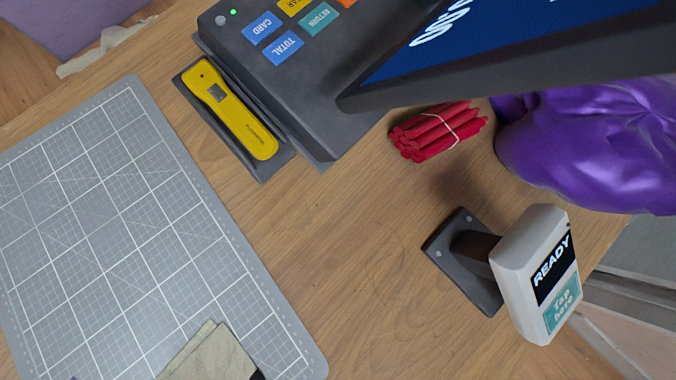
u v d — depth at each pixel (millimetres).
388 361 238
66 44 1276
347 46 275
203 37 318
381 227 270
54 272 268
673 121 208
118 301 258
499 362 234
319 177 287
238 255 266
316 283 258
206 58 322
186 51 340
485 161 285
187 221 277
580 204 236
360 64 268
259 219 277
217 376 236
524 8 111
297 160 293
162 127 309
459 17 158
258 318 249
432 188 279
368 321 247
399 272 258
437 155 289
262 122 290
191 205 282
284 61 273
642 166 203
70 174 297
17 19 1017
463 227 260
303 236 270
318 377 235
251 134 266
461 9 168
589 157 221
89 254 272
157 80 329
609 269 844
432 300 250
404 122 280
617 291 801
